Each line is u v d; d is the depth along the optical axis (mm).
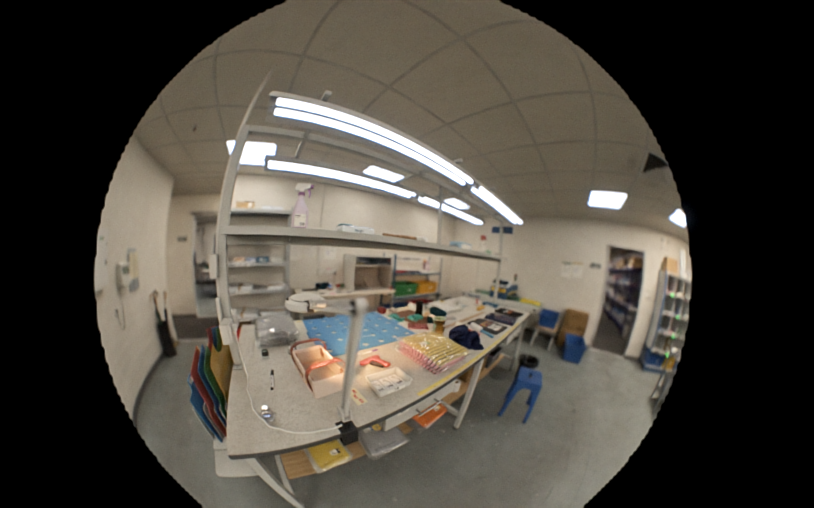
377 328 1369
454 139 1340
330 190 2774
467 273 4656
